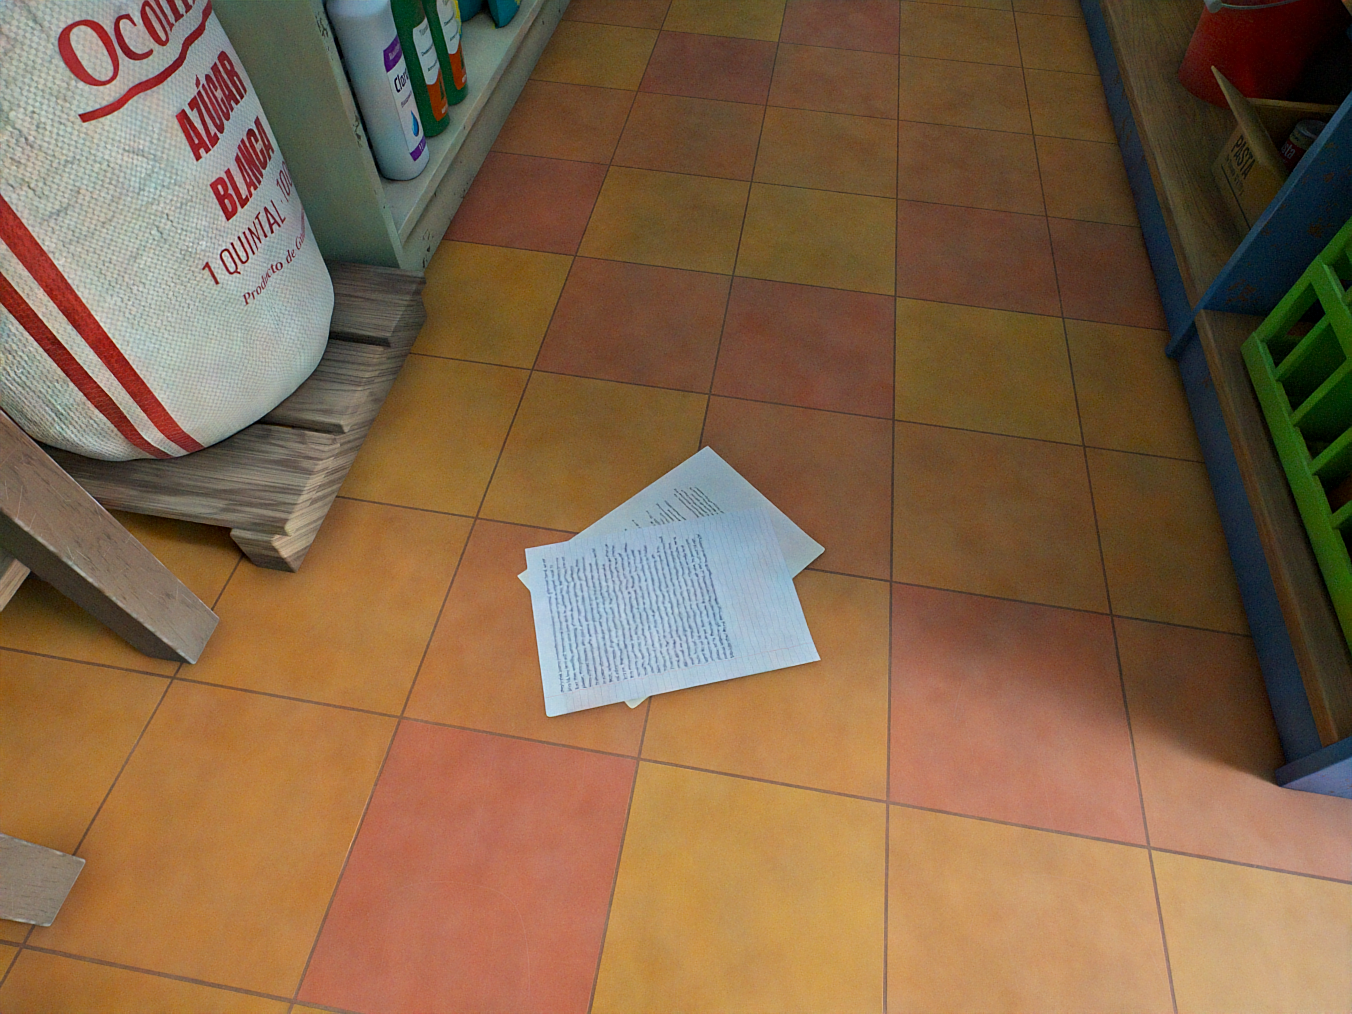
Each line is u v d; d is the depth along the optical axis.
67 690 0.805
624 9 1.678
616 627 0.858
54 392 0.725
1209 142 1.273
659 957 0.683
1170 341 1.112
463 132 1.205
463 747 0.782
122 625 0.756
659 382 1.067
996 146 1.413
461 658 0.835
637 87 1.499
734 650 0.846
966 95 1.510
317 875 0.713
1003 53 1.607
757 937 0.693
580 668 0.831
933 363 1.100
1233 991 0.678
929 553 0.922
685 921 0.699
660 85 1.505
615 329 1.124
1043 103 1.500
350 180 0.963
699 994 0.668
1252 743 0.802
